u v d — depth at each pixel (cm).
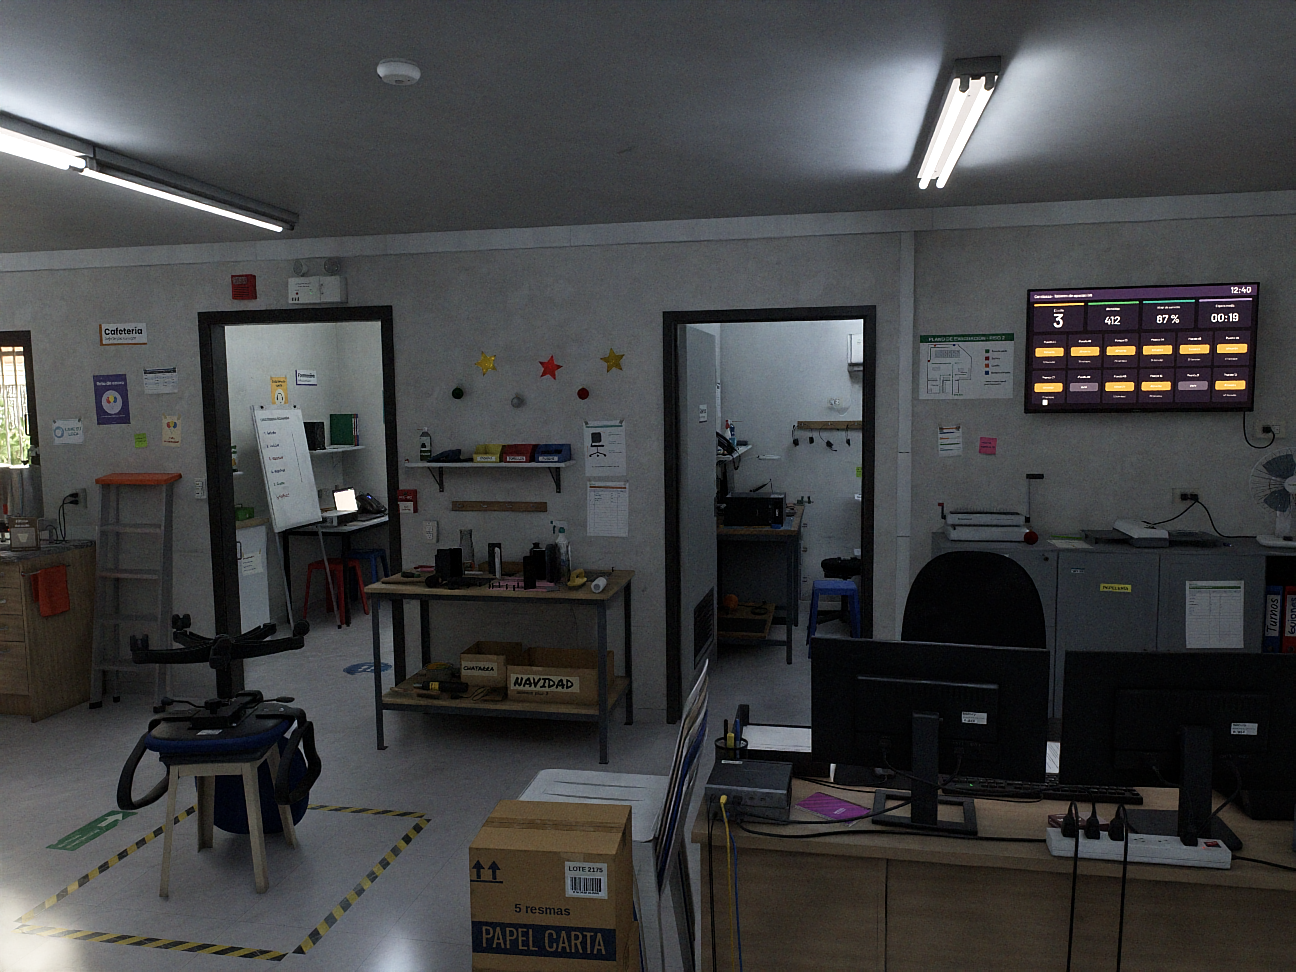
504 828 200.5
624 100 275.8
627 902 204.9
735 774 218.9
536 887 191.4
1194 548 398.3
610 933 190.4
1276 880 184.4
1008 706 205.0
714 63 246.1
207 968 284.4
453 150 328.9
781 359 729.0
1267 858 191.8
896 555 461.5
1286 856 192.5
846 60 245.1
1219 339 418.2
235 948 294.6
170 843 326.1
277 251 505.0
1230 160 357.2
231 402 660.3
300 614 745.7
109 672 555.8
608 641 494.7
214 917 312.6
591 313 479.5
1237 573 389.2
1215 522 432.9
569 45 232.2
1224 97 280.1
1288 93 277.0
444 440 501.4
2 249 526.4
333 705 528.5
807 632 640.1
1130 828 204.1
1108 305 425.5
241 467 671.9
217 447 527.7
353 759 448.6
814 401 727.2
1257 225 418.0
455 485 502.7
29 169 348.0
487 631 507.2
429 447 495.6
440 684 466.9
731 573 704.2
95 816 390.2
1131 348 425.4
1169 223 424.6
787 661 597.4
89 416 541.7
